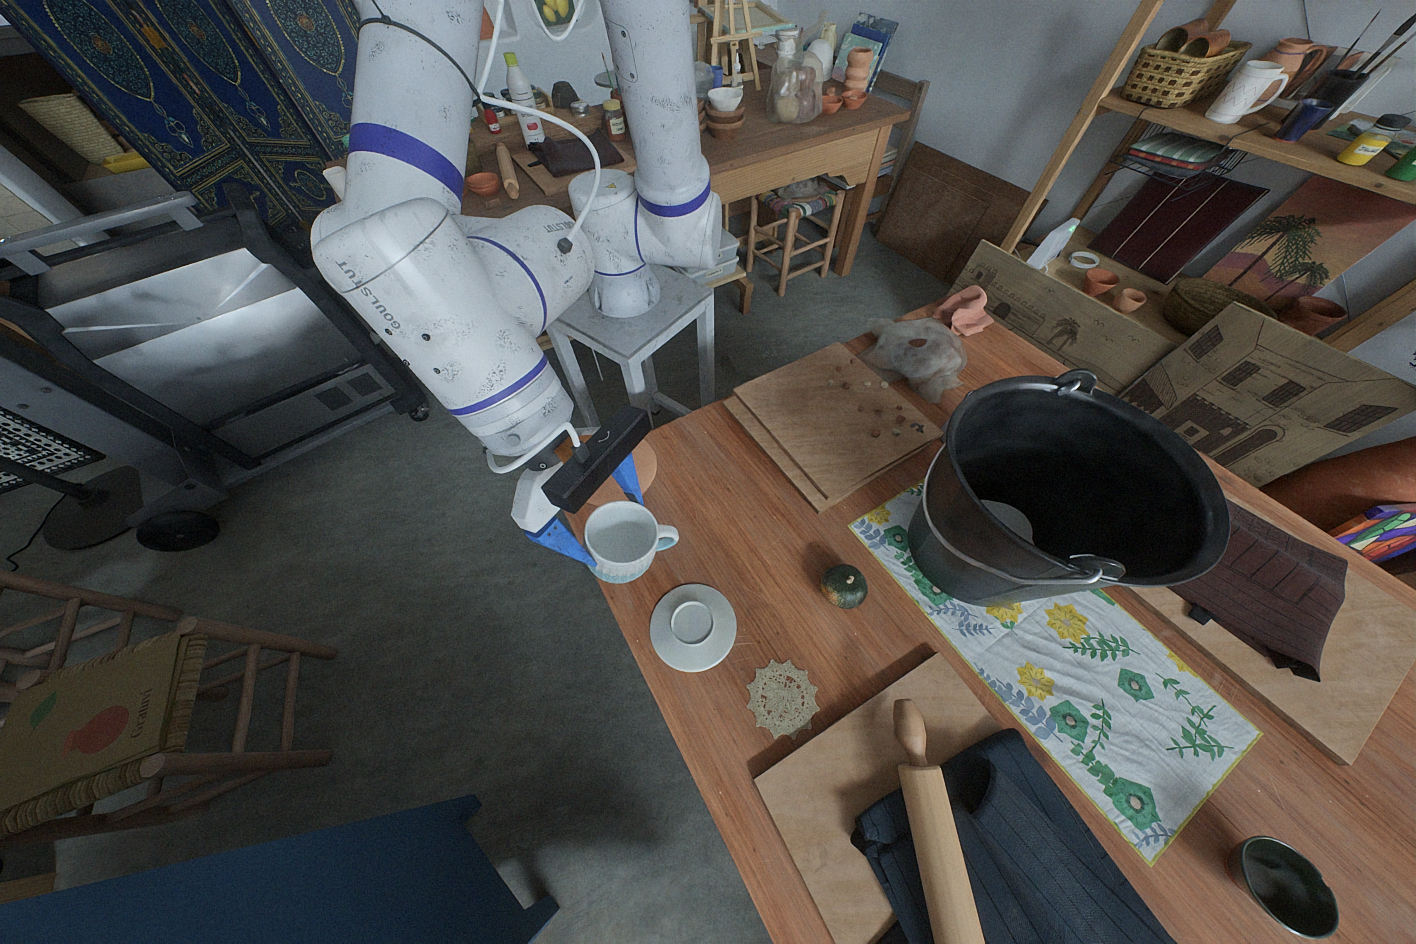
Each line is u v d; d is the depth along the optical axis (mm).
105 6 1541
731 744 582
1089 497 626
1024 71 1820
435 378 332
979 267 1827
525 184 1504
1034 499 702
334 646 1382
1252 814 535
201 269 1215
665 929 1020
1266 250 1450
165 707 905
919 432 840
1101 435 590
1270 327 1224
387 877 738
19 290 1119
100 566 1543
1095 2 1565
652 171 797
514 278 357
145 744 866
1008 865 468
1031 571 495
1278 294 1459
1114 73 1270
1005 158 2020
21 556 1567
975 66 1957
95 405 1300
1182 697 606
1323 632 618
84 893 443
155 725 884
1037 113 1847
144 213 1149
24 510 1674
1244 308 1251
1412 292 1023
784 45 2034
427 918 732
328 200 2148
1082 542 630
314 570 1525
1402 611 656
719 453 851
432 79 408
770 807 533
